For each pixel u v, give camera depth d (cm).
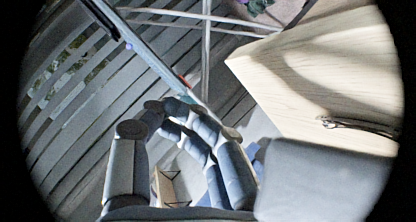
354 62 8.3
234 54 19.9
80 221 115.6
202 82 113.7
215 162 12.3
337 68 9.5
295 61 11.9
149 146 129.7
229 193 8.9
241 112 129.0
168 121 14.5
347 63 8.7
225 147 10.9
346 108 11.3
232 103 151.5
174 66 135.9
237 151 10.5
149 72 128.4
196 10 132.6
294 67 12.5
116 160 8.3
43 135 106.9
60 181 125.9
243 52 17.7
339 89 10.6
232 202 8.5
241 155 10.2
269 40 14.6
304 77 12.4
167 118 14.8
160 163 147.4
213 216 6.0
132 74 121.8
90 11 73.2
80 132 113.3
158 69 87.8
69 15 99.9
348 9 12.0
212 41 137.8
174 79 84.8
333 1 15.2
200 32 134.1
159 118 13.0
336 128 14.0
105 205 6.8
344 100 10.9
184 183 111.6
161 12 86.7
